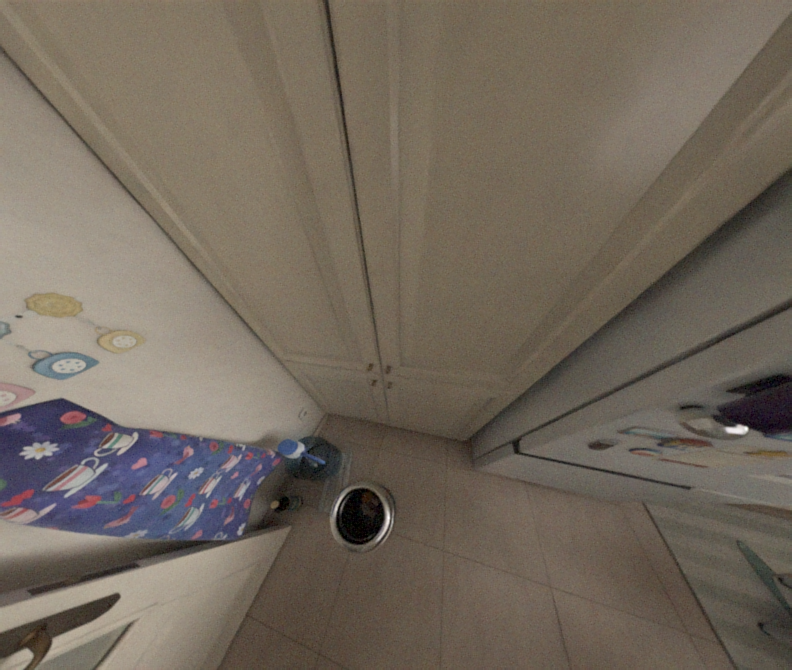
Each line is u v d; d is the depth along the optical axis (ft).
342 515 2.819
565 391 1.882
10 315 1.098
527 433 2.442
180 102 0.963
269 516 3.629
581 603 2.697
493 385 2.307
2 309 1.079
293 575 3.064
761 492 1.771
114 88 0.978
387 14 0.664
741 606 2.596
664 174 0.803
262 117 0.938
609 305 1.263
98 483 1.352
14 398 1.119
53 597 1.102
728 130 0.700
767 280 0.839
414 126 0.860
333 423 5.159
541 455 2.351
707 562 2.910
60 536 1.402
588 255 1.078
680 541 3.095
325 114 0.881
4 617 0.969
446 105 0.787
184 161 1.168
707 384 0.965
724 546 3.026
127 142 1.167
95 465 1.344
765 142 0.691
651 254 1.010
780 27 0.551
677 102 0.671
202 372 2.116
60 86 1.018
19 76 1.019
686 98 0.662
